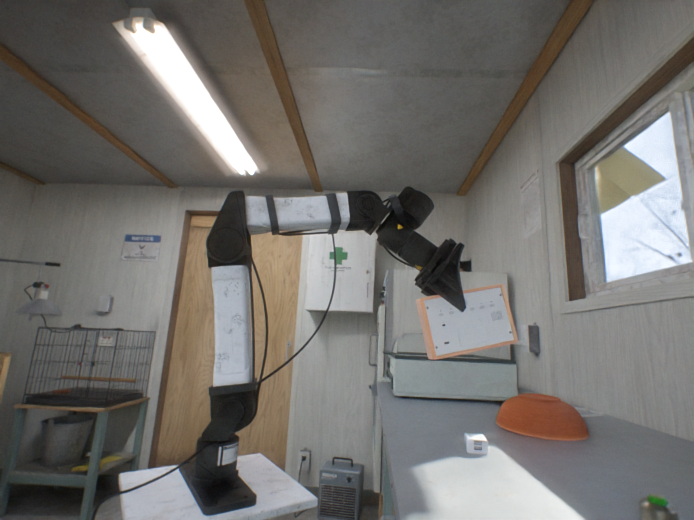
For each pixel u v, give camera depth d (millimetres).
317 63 1548
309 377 2583
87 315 2728
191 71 1548
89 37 1463
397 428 780
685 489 499
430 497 439
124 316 2717
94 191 2931
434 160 2328
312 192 2866
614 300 1046
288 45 1460
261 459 685
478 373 1191
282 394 2656
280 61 1522
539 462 590
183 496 517
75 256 2825
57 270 2807
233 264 597
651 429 877
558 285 1377
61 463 2202
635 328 969
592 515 409
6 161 2606
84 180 2882
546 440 731
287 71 1602
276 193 2875
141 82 1715
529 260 1639
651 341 912
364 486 2430
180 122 2028
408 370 1200
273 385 2671
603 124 1164
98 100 1865
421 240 663
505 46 1418
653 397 899
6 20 1399
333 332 2641
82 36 1460
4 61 1592
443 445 665
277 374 2686
